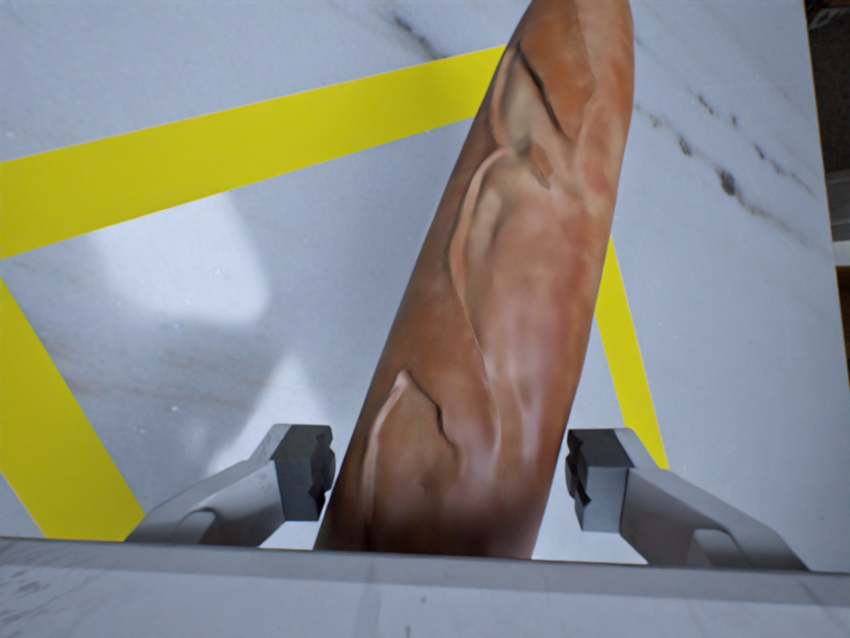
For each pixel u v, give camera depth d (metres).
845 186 0.977
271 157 0.238
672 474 0.087
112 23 0.204
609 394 0.367
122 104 0.208
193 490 0.088
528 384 0.102
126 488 0.220
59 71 0.197
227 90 0.227
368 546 0.093
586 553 0.369
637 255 0.369
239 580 0.058
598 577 0.057
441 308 0.108
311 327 0.255
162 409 0.225
